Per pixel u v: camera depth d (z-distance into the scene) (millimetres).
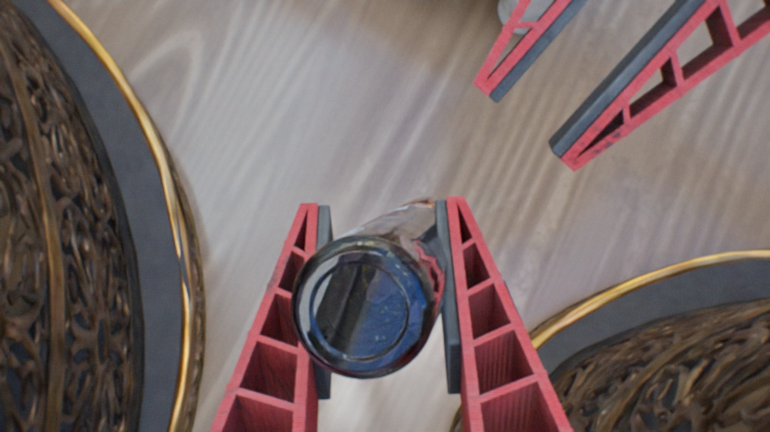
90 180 260
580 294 333
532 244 335
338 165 335
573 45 348
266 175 333
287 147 335
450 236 148
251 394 125
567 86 346
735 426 273
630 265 336
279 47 341
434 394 324
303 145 336
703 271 304
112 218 279
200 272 317
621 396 208
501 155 340
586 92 346
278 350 132
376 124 339
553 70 346
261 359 135
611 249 336
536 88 345
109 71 302
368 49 343
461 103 342
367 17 345
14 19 257
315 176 334
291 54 341
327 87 340
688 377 182
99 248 250
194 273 302
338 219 332
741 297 303
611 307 300
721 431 279
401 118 340
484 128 341
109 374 250
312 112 338
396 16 346
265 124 336
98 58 303
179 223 296
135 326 280
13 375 285
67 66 302
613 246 337
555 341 297
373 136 338
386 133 338
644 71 138
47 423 195
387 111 340
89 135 285
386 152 337
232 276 327
